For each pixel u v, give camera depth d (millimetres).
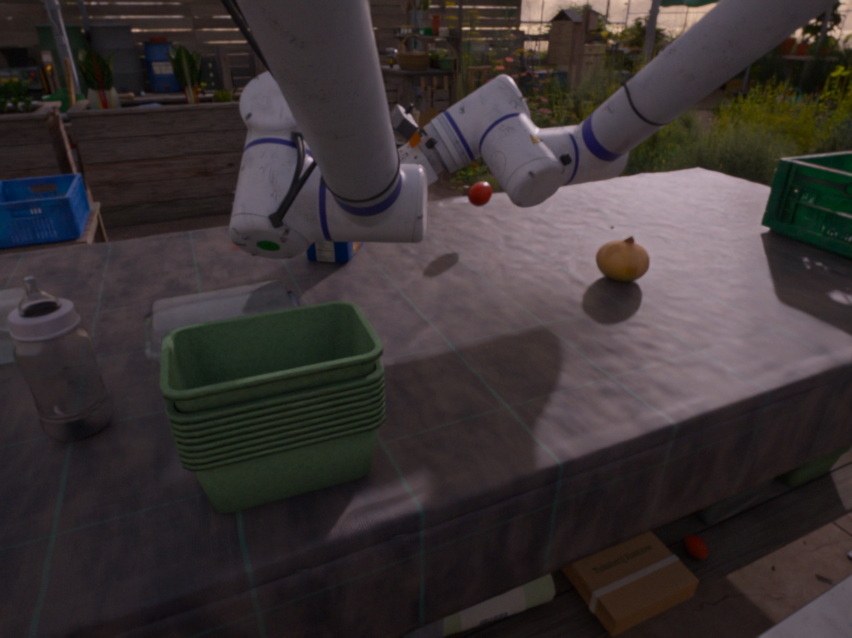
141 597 420
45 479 533
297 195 668
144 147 3440
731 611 1238
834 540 1408
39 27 6335
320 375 457
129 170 3461
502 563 586
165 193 3604
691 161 3551
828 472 1281
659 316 835
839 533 1427
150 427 604
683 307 863
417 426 607
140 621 420
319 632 514
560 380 685
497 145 893
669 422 609
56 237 2077
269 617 475
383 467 551
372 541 487
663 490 657
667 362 722
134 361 722
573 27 8224
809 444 771
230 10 448
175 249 1081
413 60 4895
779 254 1064
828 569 1332
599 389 668
